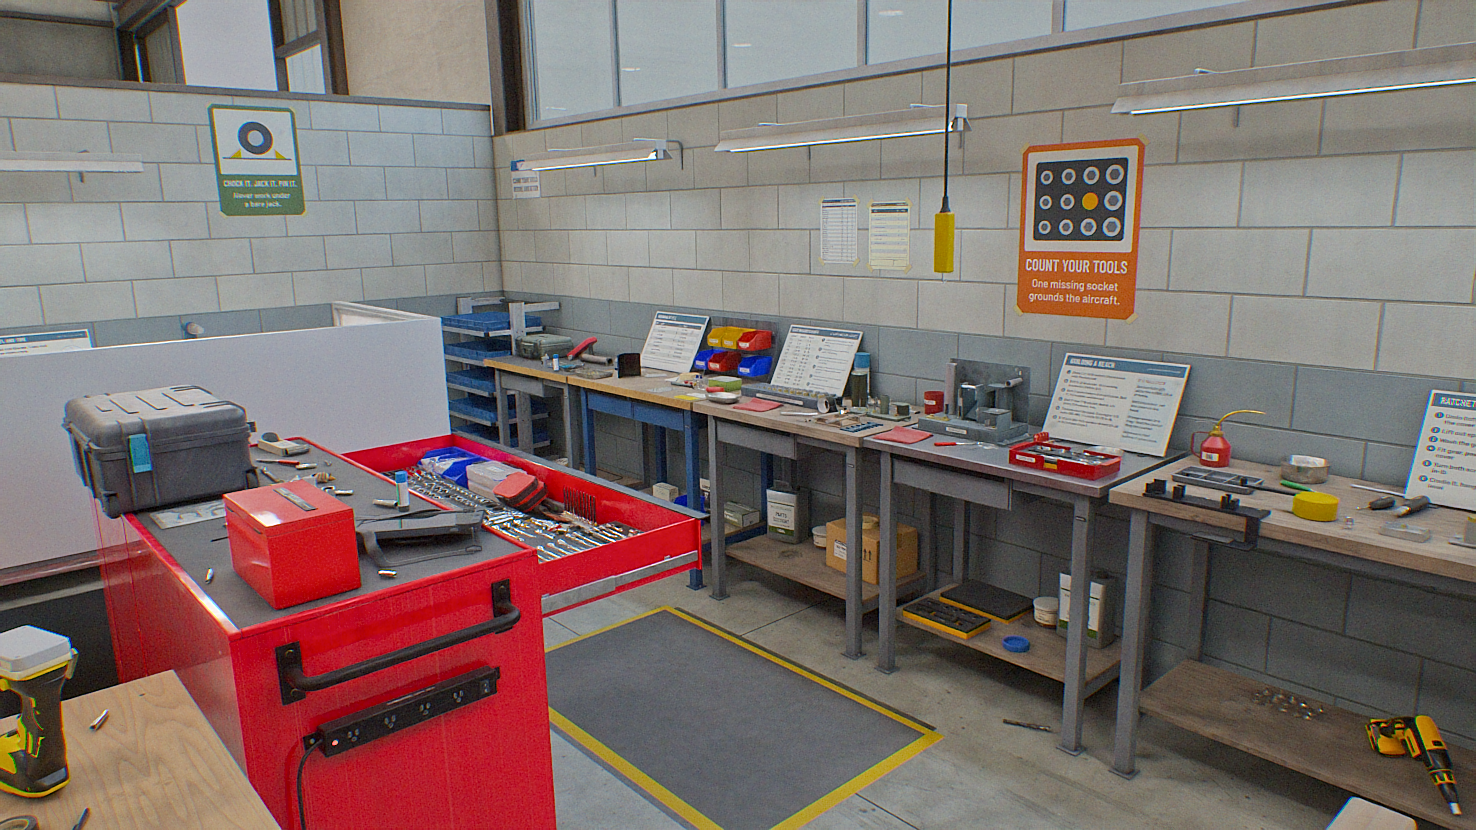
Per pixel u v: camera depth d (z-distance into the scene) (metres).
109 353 2.902
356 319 4.280
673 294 5.076
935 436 3.411
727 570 4.607
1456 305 2.543
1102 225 3.242
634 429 5.548
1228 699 2.882
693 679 3.515
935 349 3.846
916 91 3.724
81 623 3.590
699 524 2.341
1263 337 2.915
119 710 1.602
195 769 1.424
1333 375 2.788
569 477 2.772
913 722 3.202
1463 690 2.666
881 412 3.736
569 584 2.118
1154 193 3.095
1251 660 3.093
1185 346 3.096
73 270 4.850
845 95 3.992
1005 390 3.371
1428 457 2.555
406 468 3.202
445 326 6.028
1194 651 3.133
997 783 2.855
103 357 2.893
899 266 3.916
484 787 1.960
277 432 3.249
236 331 5.399
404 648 1.716
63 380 2.836
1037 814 2.705
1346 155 2.679
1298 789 2.795
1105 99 3.168
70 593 4.495
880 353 4.065
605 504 2.647
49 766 1.343
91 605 3.759
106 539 2.556
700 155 4.740
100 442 2.206
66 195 4.787
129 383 2.947
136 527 2.158
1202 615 3.097
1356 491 2.661
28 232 4.706
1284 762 2.564
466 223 6.230
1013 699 3.341
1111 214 3.212
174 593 1.906
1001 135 3.477
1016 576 3.722
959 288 3.715
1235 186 2.909
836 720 3.211
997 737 3.103
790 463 4.456
